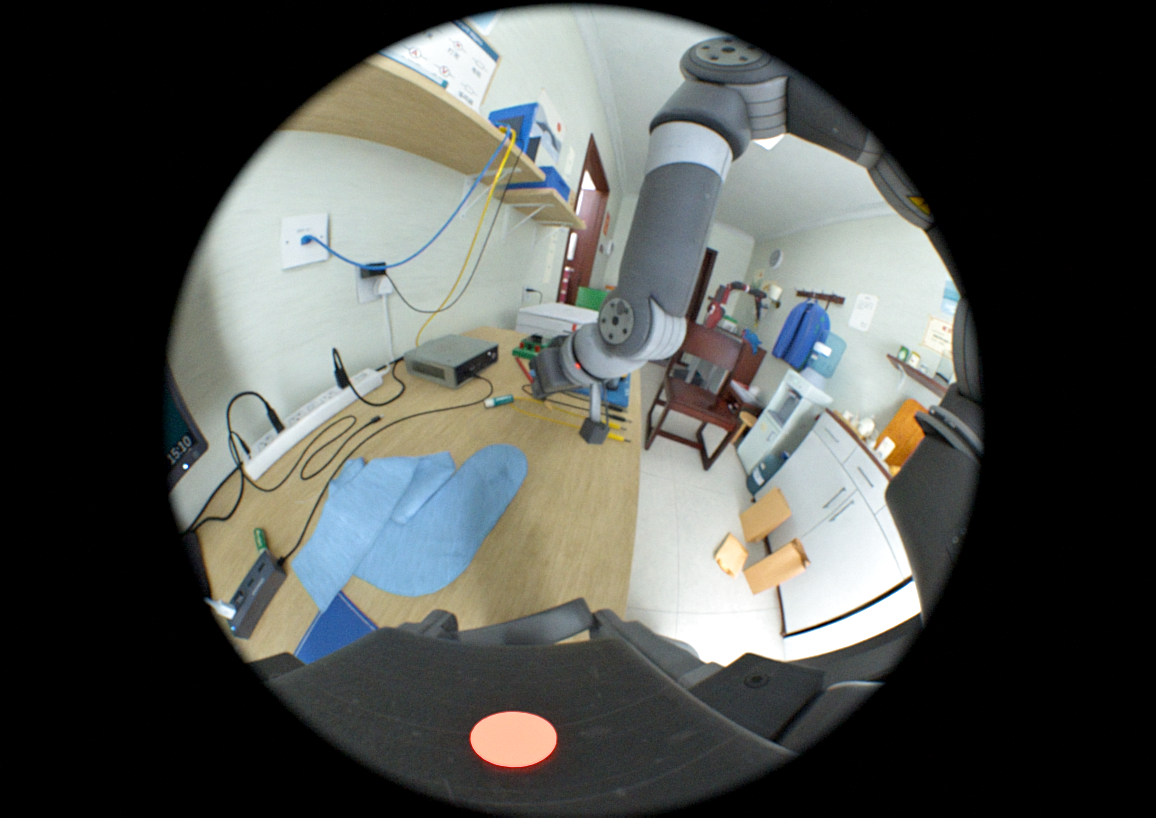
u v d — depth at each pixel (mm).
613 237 2631
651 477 1246
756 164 578
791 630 345
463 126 123
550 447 286
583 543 185
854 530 325
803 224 872
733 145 50
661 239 110
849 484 436
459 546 154
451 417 293
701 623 545
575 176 817
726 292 1657
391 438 231
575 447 295
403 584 109
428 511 170
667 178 82
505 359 492
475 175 318
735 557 794
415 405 296
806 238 925
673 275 122
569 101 324
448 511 176
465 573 138
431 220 325
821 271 857
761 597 594
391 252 281
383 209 201
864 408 565
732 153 59
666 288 128
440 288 473
